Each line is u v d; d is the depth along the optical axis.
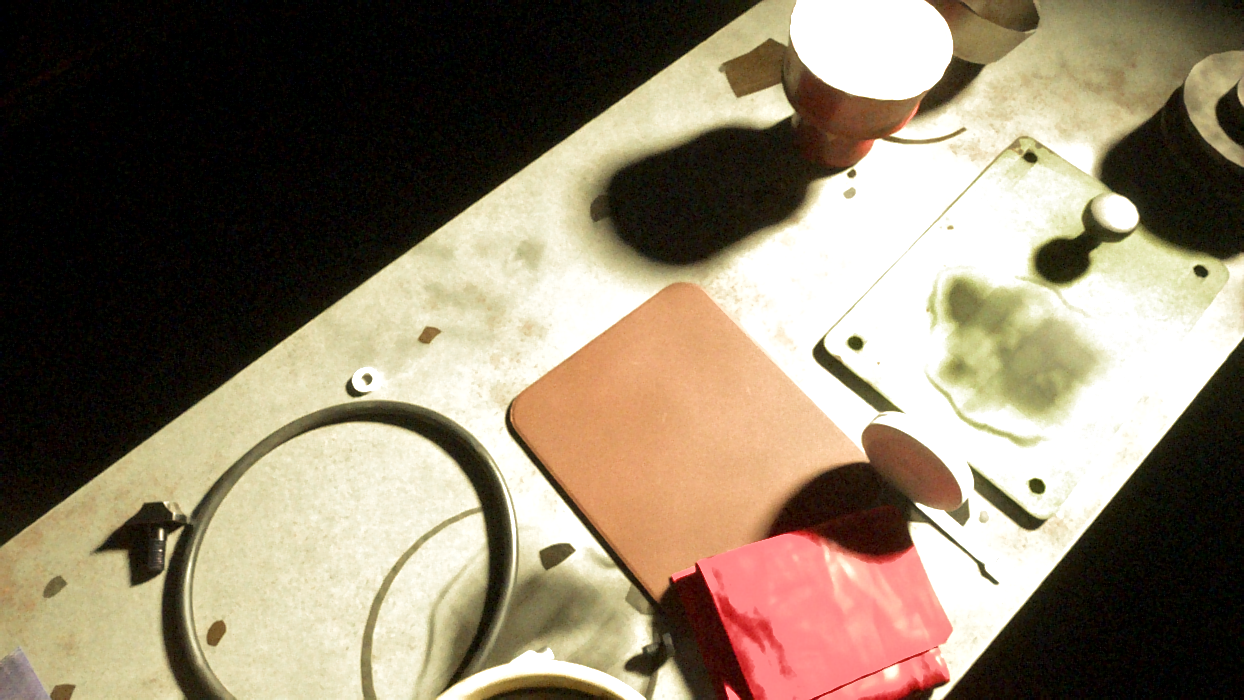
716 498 0.401
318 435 0.418
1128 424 0.419
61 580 0.387
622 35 1.540
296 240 1.349
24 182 1.403
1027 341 0.433
